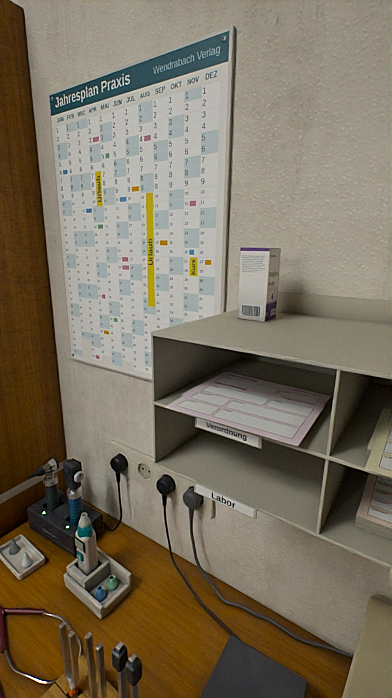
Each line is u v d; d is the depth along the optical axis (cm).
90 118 67.8
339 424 33.3
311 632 66.0
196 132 56.3
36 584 74.3
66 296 83.6
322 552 61.0
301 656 61.9
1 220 75.4
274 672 54.0
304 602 65.4
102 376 83.9
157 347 41.4
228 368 55.0
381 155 44.1
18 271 80.2
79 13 64.9
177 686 57.3
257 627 66.5
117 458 82.9
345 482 41.7
